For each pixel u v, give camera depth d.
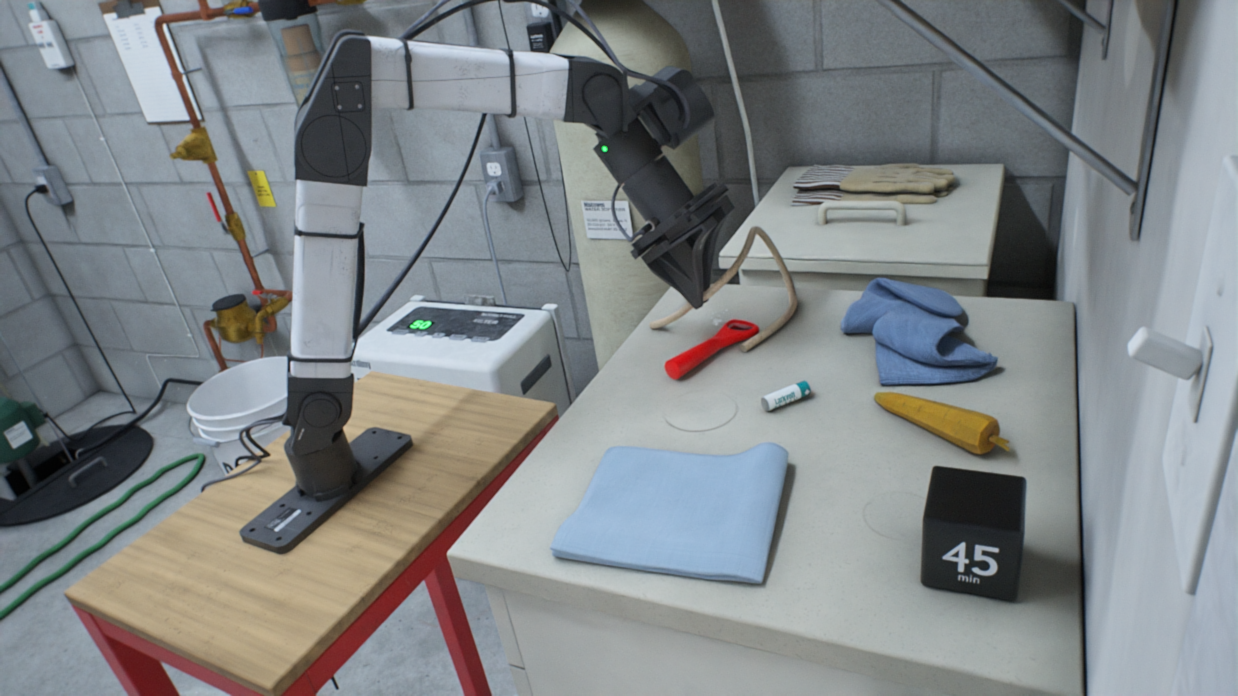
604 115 0.805
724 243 1.775
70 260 2.822
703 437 0.780
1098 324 0.640
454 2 1.755
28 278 2.914
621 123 0.814
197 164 2.328
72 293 2.919
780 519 0.666
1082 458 0.670
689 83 0.844
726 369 0.882
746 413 0.804
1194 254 0.306
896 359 0.835
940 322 0.854
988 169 1.443
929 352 0.795
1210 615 0.162
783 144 1.616
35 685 1.877
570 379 1.870
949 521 0.549
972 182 1.400
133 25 2.158
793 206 1.423
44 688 1.864
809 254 1.239
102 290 2.833
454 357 1.643
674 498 0.701
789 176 1.565
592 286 1.573
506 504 0.735
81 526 2.375
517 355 1.662
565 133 1.434
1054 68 1.367
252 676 0.690
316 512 0.860
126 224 2.596
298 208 0.759
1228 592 0.151
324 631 0.724
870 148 1.552
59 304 2.990
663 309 1.029
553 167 1.856
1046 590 0.566
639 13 1.365
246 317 2.450
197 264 2.550
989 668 0.520
